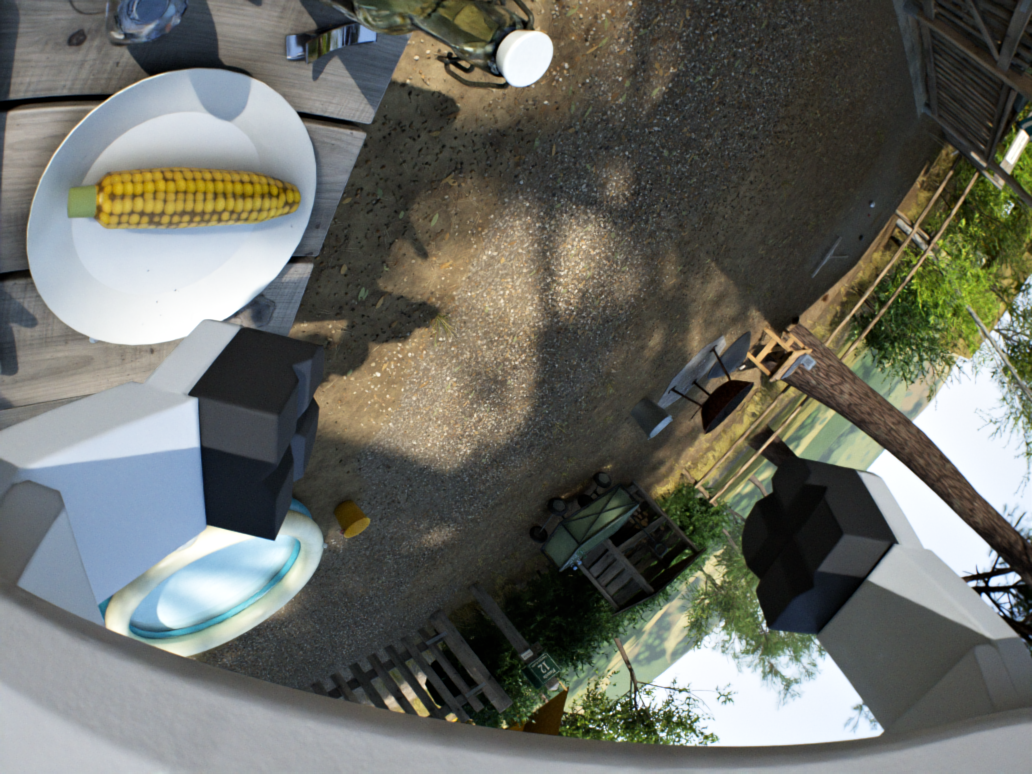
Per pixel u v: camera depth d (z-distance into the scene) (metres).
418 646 5.266
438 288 2.038
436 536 3.963
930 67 3.375
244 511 0.062
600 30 1.579
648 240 2.803
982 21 2.038
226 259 0.503
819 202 4.275
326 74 0.437
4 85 0.251
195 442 0.056
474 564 5.254
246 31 0.363
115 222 0.362
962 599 0.053
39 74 0.269
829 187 4.169
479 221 1.911
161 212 0.380
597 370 3.653
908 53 3.292
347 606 3.882
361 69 0.454
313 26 0.395
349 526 2.657
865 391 7.060
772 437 8.870
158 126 0.369
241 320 0.573
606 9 1.524
